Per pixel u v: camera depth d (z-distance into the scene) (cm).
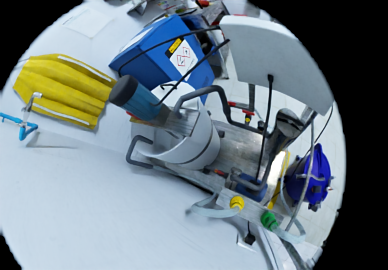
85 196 22.4
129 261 12.6
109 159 64.3
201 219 38.3
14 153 11.5
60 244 8.2
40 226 7.7
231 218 50.1
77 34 26.1
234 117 93.5
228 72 100.4
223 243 25.7
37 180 14.5
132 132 61.4
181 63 64.1
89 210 19.0
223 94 33.4
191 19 40.8
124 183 42.0
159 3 37.8
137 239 18.3
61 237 9.4
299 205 17.8
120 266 11.0
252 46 11.2
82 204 19.3
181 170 97.6
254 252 21.4
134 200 33.2
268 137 39.7
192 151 51.8
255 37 8.1
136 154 122.9
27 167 14.0
